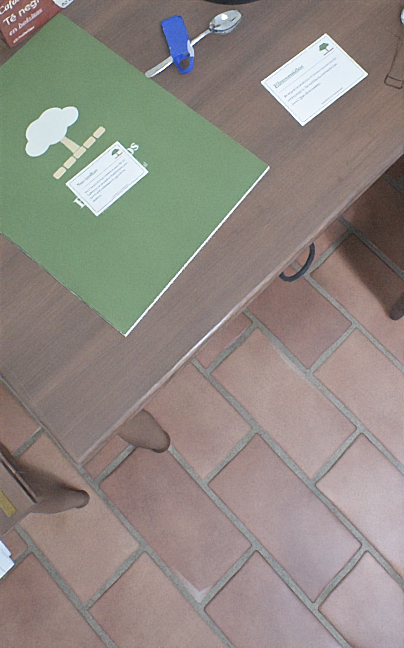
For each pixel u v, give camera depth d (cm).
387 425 144.7
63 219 76.6
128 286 74.2
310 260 85.7
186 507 138.3
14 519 91.0
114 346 72.8
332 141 81.7
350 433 144.0
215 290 75.2
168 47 85.4
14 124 80.3
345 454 142.5
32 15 83.3
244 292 75.2
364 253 157.4
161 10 87.2
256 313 152.0
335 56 85.6
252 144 81.3
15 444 141.4
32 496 93.2
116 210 77.1
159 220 76.9
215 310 74.4
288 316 152.0
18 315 73.6
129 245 75.8
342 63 85.3
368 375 148.1
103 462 140.7
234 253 76.7
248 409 145.0
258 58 85.3
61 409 70.5
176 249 75.8
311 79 84.4
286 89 83.8
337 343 150.5
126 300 73.7
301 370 148.3
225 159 79.6
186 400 145.3
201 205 77.6
